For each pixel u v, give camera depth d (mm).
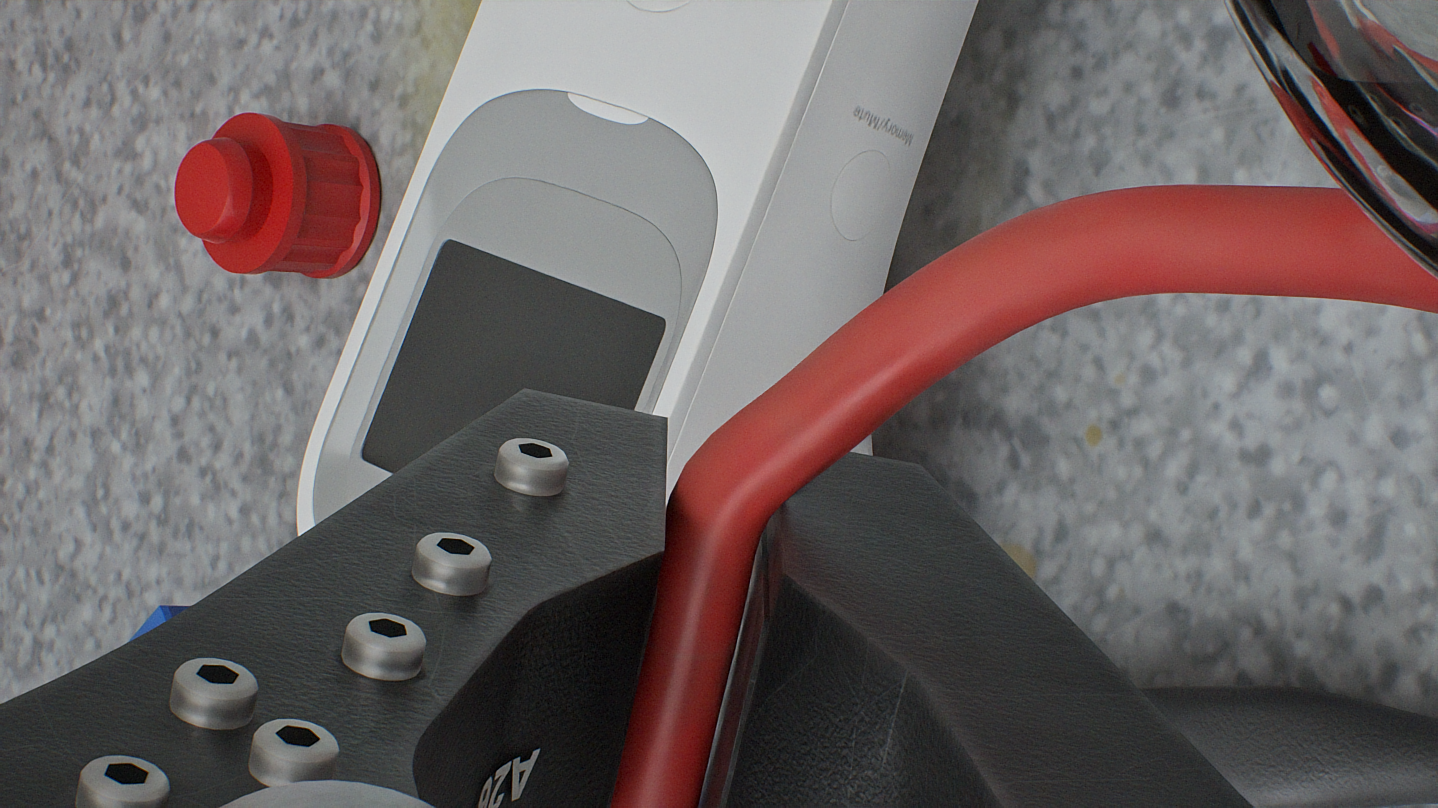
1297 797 279
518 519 209
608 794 214
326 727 181
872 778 204
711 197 280
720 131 282
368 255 373
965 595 212
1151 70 303
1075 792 191
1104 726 199
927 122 290
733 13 284
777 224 279
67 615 407
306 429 379
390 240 303
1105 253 200
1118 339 304
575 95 293
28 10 417
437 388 297
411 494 209
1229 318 296
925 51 285
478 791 199
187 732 177
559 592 201
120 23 404
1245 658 294
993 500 313
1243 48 296
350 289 375
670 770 224
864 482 225
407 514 206
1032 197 311
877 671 203
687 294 281
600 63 292
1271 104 294
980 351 209
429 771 186
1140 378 302
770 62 280
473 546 199
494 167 299
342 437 302
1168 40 302
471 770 196
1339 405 288
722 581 220
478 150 300
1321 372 290
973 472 315
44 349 412
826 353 212
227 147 365
